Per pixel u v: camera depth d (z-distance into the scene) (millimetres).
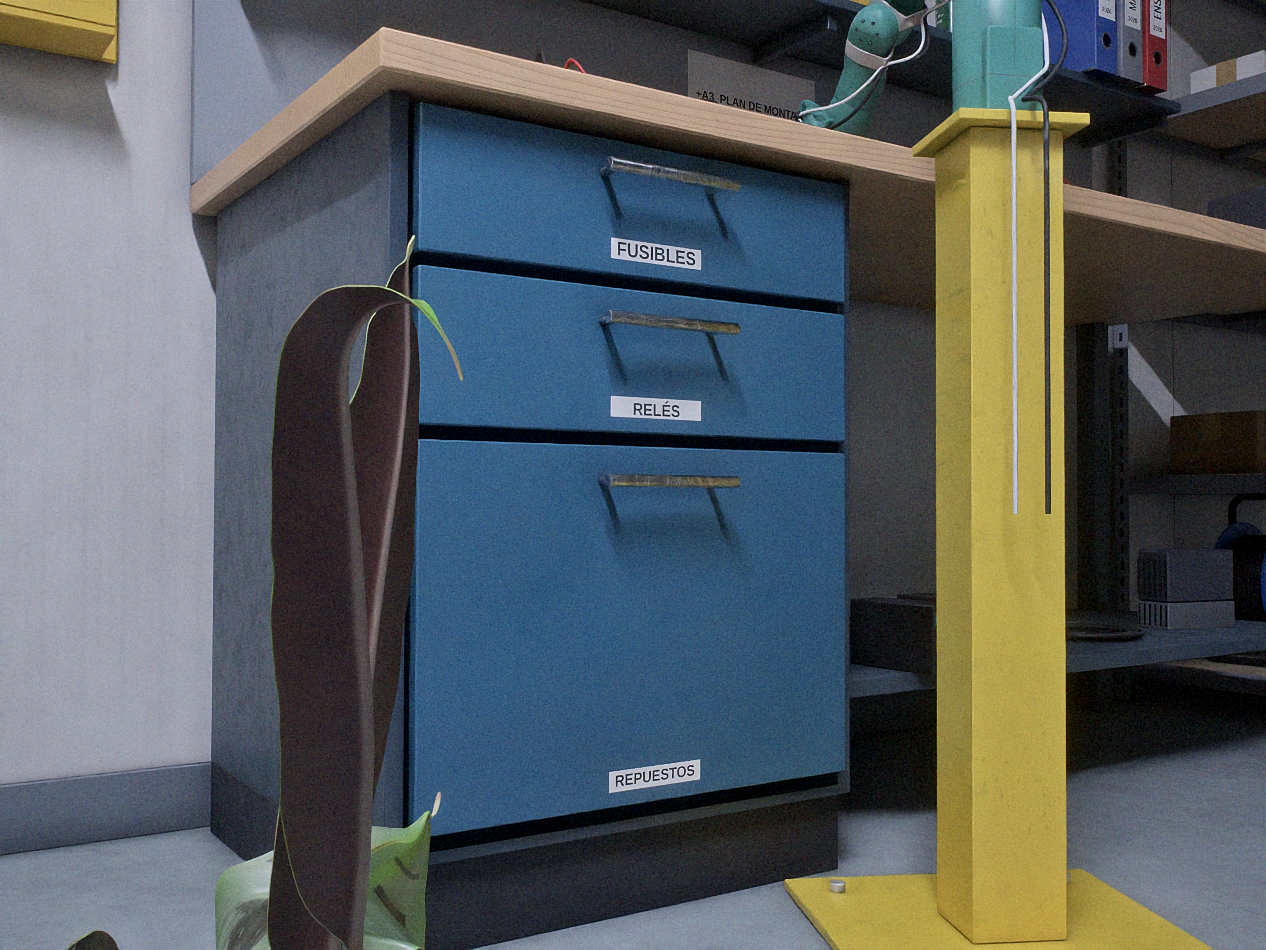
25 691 1614
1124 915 1328
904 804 1870
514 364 1254
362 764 464
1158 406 3009
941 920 1311
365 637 448
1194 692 2999
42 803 1612
